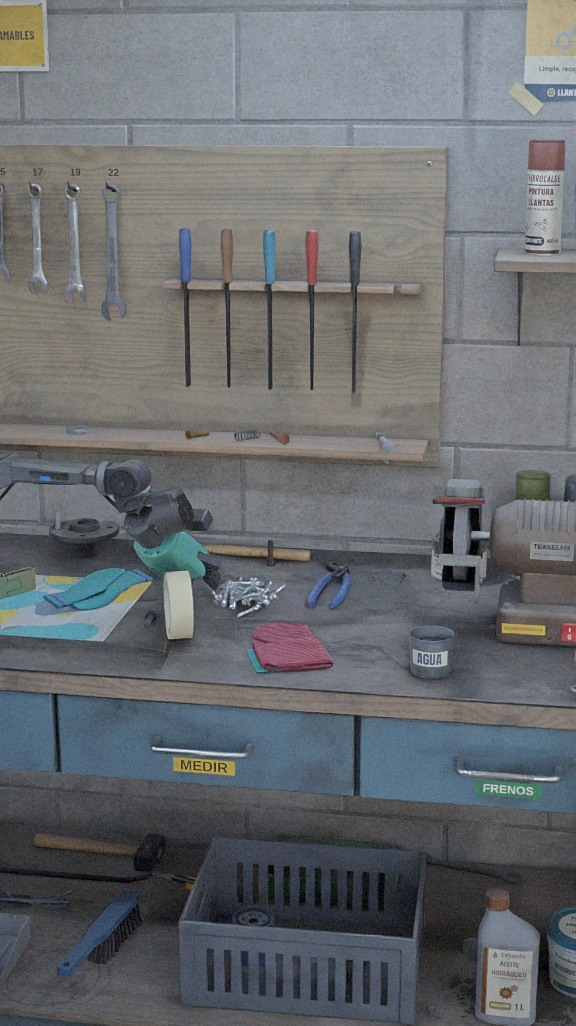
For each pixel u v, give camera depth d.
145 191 2.845
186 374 2.882
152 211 2.854
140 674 2.385
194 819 3.227
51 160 2.861
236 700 2.358
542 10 2.649
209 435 2.921
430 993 2.665
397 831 3.149
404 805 3.129
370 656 2.454
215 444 2.851
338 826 3.170
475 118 2.725
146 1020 2.592
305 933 2.551
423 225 2.772
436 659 2.349
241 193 2.815
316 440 2.879
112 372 2.957
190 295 2.886
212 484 3.008
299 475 2.971
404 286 2.771
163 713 2.398
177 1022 2.586
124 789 3.237
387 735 2.340
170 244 2.865
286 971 2.580
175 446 2.862
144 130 2.836
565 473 2.876
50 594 2.721
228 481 3.001
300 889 2.946
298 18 2.730
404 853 2.815
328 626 2.587
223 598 2.683
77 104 2.846
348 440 2.878
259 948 2.575
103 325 2.933
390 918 2.858
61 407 2.996
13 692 2.435
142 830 3.257
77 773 2.456
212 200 2.828
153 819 3.245
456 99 2.721
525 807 2.332
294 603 2.698
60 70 2.833
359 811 3.151
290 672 2.391
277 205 2.809
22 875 3.062
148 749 2.420
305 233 2.814
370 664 2.422
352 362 2.818
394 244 2.791
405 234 2.782
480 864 3.099
